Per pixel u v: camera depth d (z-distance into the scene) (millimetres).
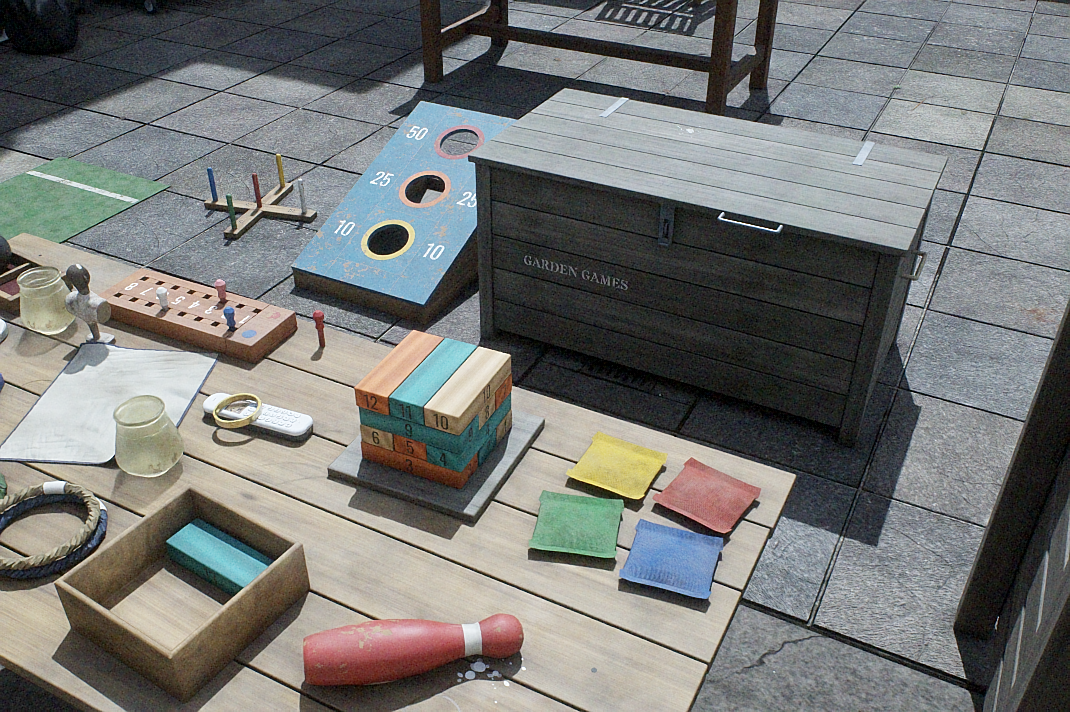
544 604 1134
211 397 1422
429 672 1056
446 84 4764
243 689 1038
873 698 1901
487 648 1046
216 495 1283
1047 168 3974
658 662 1068
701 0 6021
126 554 1131
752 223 2315
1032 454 1760
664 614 1123
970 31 5512
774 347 2482
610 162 2560
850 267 2278
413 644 1020
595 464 1313
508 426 1369
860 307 2317
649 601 1138
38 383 1485
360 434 1366
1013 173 3931
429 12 4591
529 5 5917
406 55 5145
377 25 5567
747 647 2001
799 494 2377
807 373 2476
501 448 1342
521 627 1062
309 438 1380
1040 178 3893
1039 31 5521
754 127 2763
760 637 2022
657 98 4614
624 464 1310
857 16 5748
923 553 2218
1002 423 2606
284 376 1502
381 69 4943
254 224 3540
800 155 2602
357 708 1019
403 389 1250
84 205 3652
